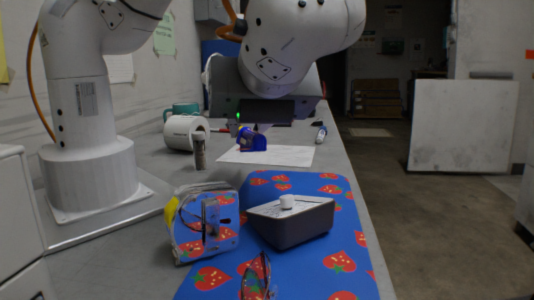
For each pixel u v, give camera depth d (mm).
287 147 653
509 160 2210
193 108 876
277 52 244
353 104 5215
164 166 560
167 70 1006
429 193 2030
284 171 502
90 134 354
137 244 304
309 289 229
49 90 340
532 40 1948
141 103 857
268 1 227
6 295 139
